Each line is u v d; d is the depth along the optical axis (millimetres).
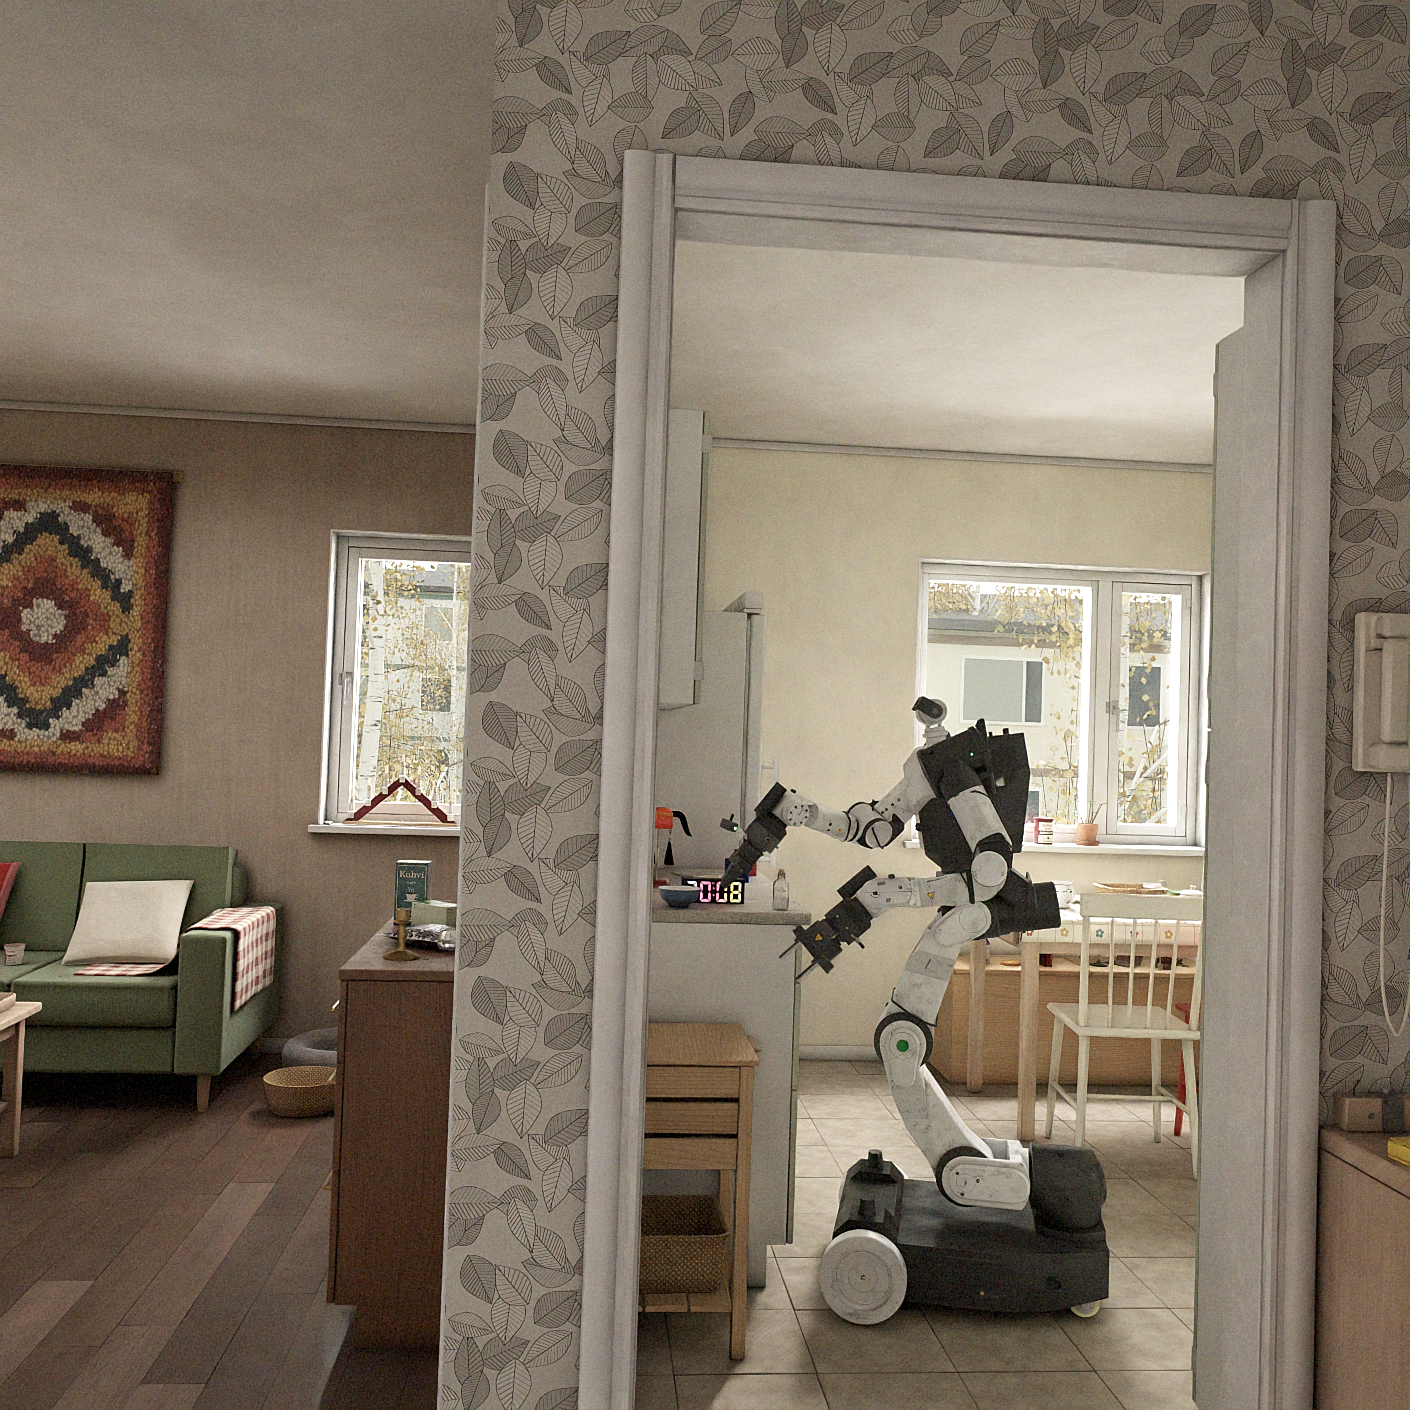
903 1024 3167
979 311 3704
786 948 3183
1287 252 1826
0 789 5137
